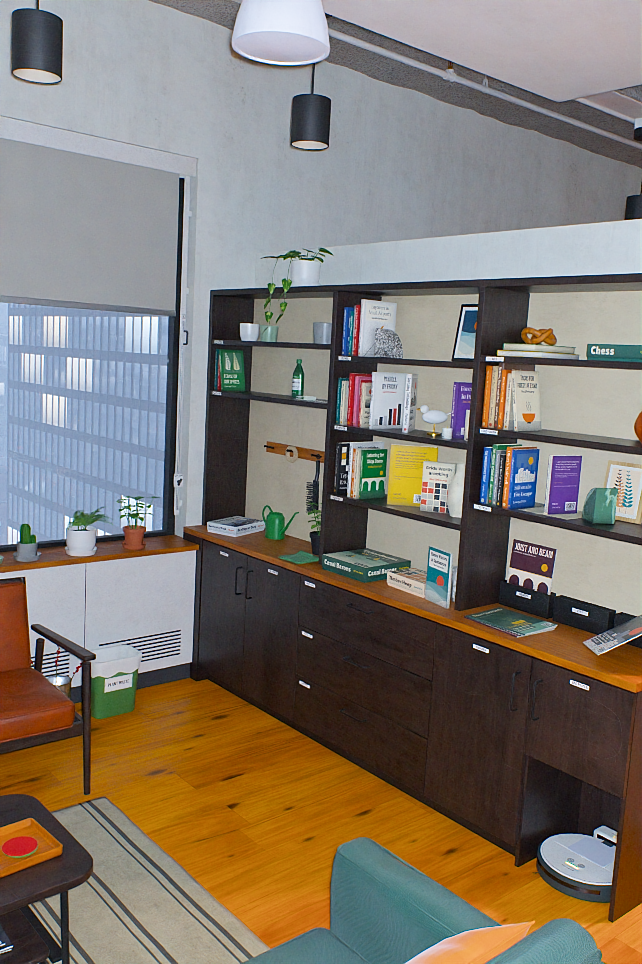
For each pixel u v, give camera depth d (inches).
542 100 221.67
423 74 206.31
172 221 185.20
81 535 172.82
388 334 155.34
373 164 215.33
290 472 189.78
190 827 134.42
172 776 150.10
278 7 75.97
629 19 101.29
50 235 168.96
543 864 124.42
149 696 183.85
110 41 168.67
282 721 174.48
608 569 131.59
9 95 158.14
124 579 180.49
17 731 133.35
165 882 119.78
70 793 142.57
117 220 177.29
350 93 207.67
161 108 177.38
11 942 98.23
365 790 148.94
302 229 204.28
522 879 125.60
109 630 179.93
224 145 187.88
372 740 150.28
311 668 162.17
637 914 118.96
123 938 108.15
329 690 158.61
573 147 264.90
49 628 171.37
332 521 165.73
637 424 118.75
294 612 165.30
